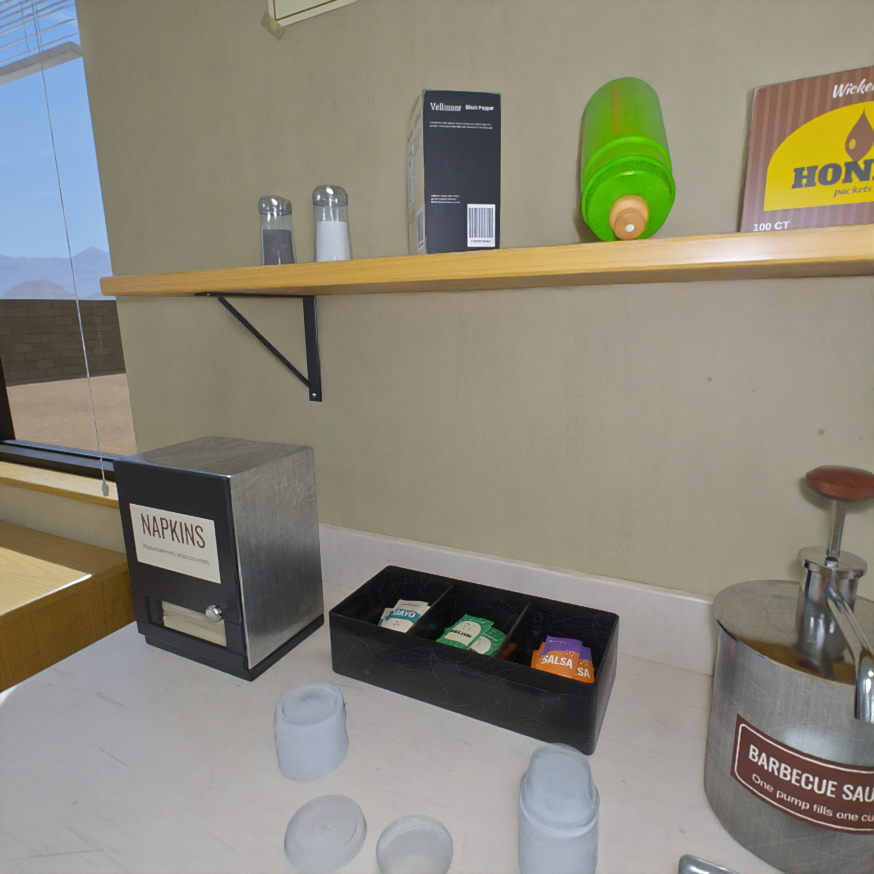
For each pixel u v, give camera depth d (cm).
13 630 101.5
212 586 67.6
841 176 43.3
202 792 53.7
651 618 71.0
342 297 84.2
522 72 66.4
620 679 68.9
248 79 83.8
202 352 99.8
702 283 62.5
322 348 87.8
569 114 65.1
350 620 67.8
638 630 72.1
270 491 69.5
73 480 132.4
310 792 53.5
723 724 48.0
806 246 38.2
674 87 59.9
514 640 66.1
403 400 83.1
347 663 69.5
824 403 59.7
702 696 65.6
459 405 79.1
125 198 100.6
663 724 61.3
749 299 60.8
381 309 81.6
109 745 59.8
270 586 70.9
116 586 118.8
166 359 104.4
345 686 68.6
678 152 61.0
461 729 61.2
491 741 59.4
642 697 65.6
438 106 54.8
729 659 46.8
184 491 66.3
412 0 70.5
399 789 53.6
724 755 48.0
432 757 57.4
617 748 58.1
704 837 48.2
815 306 58.3
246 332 94.2
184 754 58.4
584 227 66.8
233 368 97.2
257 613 69.2
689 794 52.5
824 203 44.1
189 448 76.9
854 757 40.5
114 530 123.2
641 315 66.0
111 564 117.5
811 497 62.0
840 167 43.2
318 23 76.9
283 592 73.3
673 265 42.1
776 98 44.3
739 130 58.1
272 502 70.0
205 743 59.8
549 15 63.9
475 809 51.3
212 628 74.0
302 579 76.6
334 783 54.4
